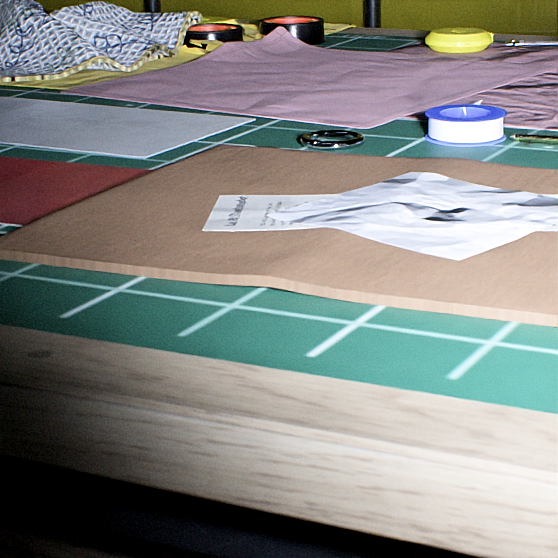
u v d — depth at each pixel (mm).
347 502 440
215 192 701
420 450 424
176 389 472
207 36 1134
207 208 672
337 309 544
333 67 1057
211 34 1133
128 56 1079
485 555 423
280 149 789
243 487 456
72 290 574
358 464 435
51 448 488
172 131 858
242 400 462
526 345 503
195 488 465
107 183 739
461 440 429
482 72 1022
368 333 518
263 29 1179
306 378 479
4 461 548
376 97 940
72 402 479
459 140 807
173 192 702
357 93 955
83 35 1105
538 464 412
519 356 493
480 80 991
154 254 603
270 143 825
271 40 1156
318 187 706
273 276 563
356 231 621
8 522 604
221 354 501
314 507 446
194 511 513
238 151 786
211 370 488
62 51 1061
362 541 484
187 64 1084
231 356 499
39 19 1087
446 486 423
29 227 646
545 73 1019
